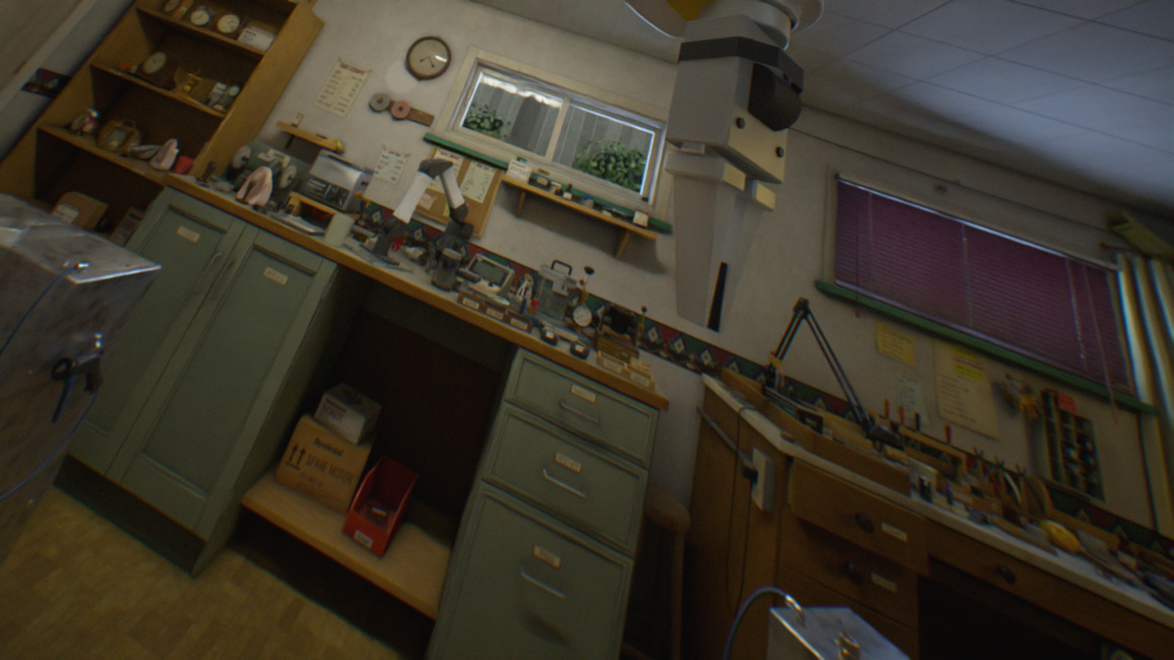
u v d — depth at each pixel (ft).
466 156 7.581
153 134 7.924
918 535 3.872
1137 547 5.224
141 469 4.479
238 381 4.803
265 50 7.751
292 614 4.200
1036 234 6.759
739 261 0.766
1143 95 4.766
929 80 5.880
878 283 6.447
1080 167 6.439
